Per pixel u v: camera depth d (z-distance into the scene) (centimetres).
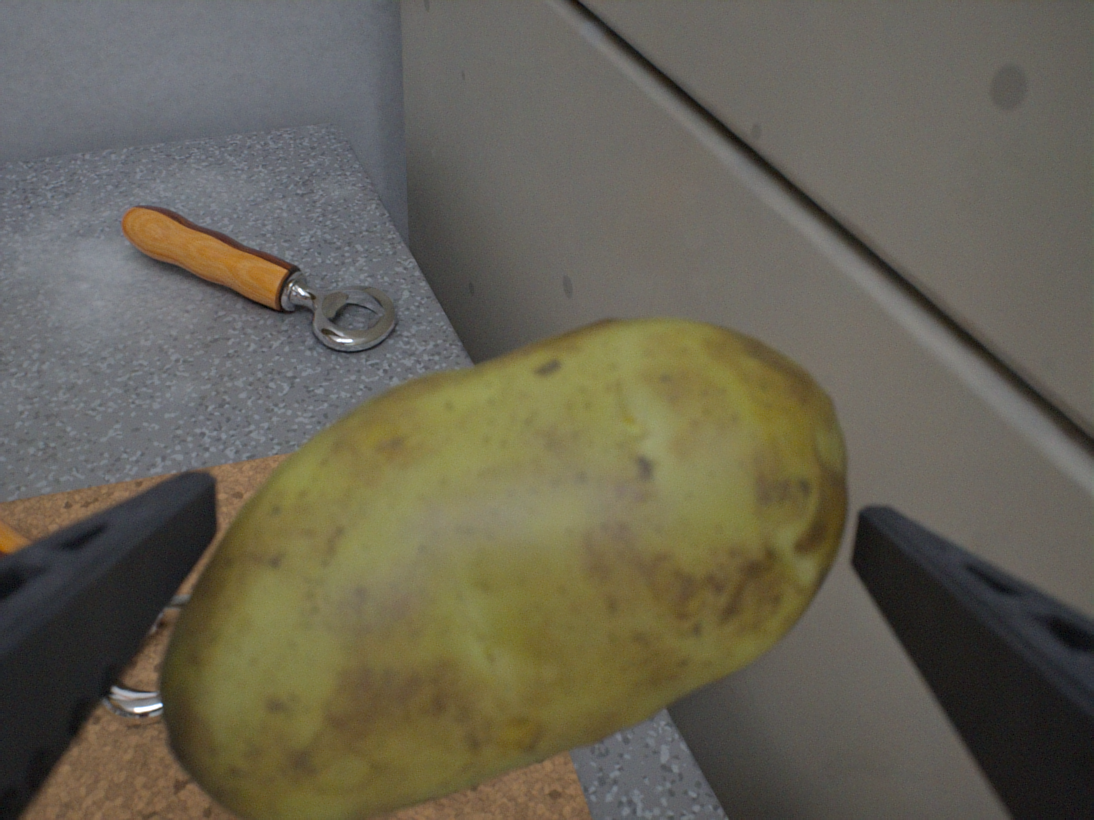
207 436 38.1
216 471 36.2
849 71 20.2
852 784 26.8
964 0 17.1
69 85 54.0
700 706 35.4
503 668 11.2
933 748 23.0
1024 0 15.9
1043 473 17.9
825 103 21.2
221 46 56.1
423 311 45.5
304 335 43.4
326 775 10.7
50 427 37.8
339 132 58.4
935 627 10.6
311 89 60.3
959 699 9.9
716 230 26.6
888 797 25.2
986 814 21.7
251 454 37.6
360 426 11.9
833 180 21.5
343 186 53.6
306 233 49.7
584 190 34.3
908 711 23.5
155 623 10.9
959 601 10.0
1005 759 9.0
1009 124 16.8
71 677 8.9
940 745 22.7
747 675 31.2
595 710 11.7
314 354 42.5
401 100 63.5
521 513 11.0
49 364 40.5
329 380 41.2
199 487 12.3
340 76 60.5
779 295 24.5
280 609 10.6
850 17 19.8
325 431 12.3
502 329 47.4
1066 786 8.0
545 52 34.7
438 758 11.2
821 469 12.0
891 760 24.7
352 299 44.8
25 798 8.1
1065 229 16.2
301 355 42.3
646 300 31.7
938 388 20.0
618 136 30.8
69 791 26.7
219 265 43.3
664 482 11.2
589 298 36.2
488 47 40.0
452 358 43.0
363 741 10.7
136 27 53.4
